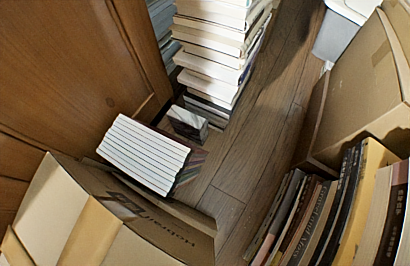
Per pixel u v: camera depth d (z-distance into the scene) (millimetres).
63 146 238
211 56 299
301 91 611
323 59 691
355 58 323
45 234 122
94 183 187
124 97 336
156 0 391
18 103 138
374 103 201
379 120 181
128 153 285
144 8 245
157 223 194
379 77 202
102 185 202
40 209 133
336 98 371
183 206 399
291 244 276
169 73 648
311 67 665
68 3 138
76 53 190
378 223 119
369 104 215
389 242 93
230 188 479
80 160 242
